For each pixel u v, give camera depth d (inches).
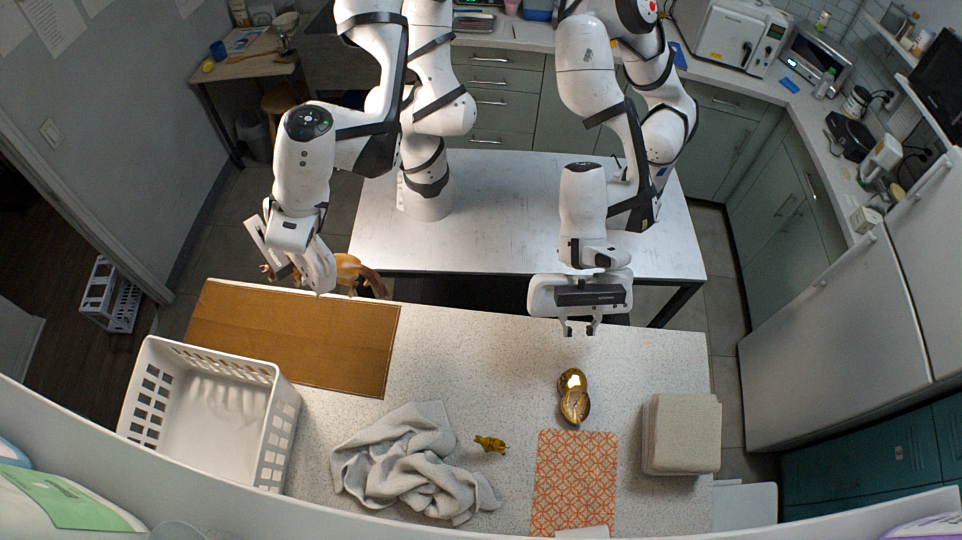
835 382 43.12
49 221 89.81
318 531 9.45
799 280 57.73
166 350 31.31
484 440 29.46
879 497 34.74
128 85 54.53
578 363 35.82
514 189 48.55
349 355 35.94
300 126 19.87
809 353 50.06
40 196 94.45
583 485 30.71
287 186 21.68
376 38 23.22
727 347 73.80
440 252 44.31
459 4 67.33
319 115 20.60
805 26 57.82
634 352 36.25
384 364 35.62
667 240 45.46
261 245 24.60
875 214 42.10
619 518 29.31
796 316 54.58
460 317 37.86
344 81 71.00
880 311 36.25
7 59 29.37
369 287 48.83
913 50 39.48
